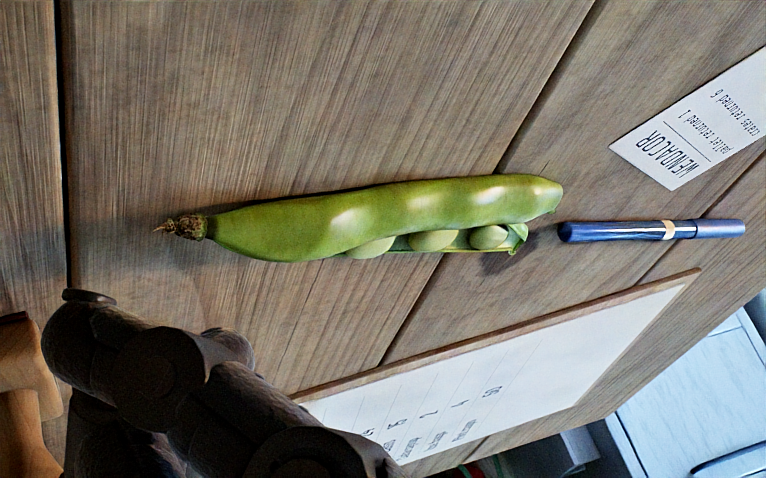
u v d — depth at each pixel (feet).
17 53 0.718
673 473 7.446
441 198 1.125
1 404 1.068
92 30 0.726
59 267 1.003
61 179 0.880
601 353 2.092
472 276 1.458
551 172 1.241
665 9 0.999
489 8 0.885
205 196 0.986
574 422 2.744
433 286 1.436
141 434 0.618
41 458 1.049
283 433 0.540
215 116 0.875
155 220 0.991
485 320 1.662
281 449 0.538
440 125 1.036
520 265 1.492
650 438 7.549
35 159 0.834
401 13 0.845
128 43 0.752
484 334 1.722
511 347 1.801
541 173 1.232
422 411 1.965
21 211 0.893
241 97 0.865
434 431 2.151
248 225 0.989
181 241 1.048
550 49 0.984
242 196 1.013
